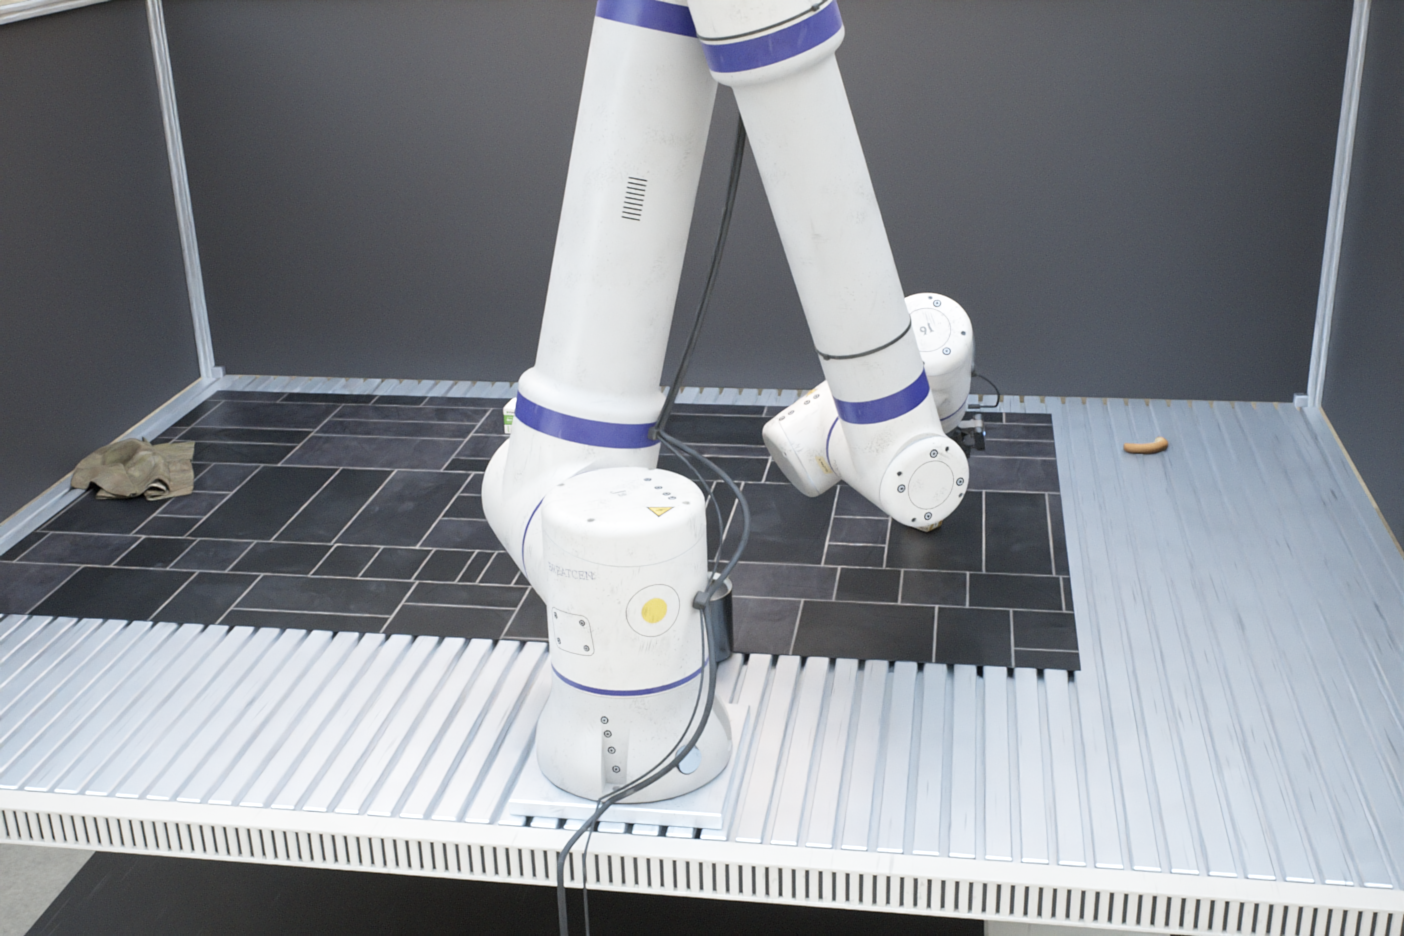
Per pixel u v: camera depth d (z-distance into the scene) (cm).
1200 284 256.5
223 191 277.5
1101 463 239.6
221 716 178.4
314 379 286.7
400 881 247.3
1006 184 255.6
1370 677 179.1
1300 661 182.9
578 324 161.9
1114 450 247.5
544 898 242.4
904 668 184.0
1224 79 244.4
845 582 204.6
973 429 199.4
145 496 237.9
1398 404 213.2
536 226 270.8
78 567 215.4
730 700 178.9
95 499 237.3
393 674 186.3
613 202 158.0
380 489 237.8
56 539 224.2
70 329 246.6
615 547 149.1
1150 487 231.0
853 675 182.8
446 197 271.4
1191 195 251.6
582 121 159.2
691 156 159.1
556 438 163.9
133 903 244.1
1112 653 185.9
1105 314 260.8
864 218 153.4
